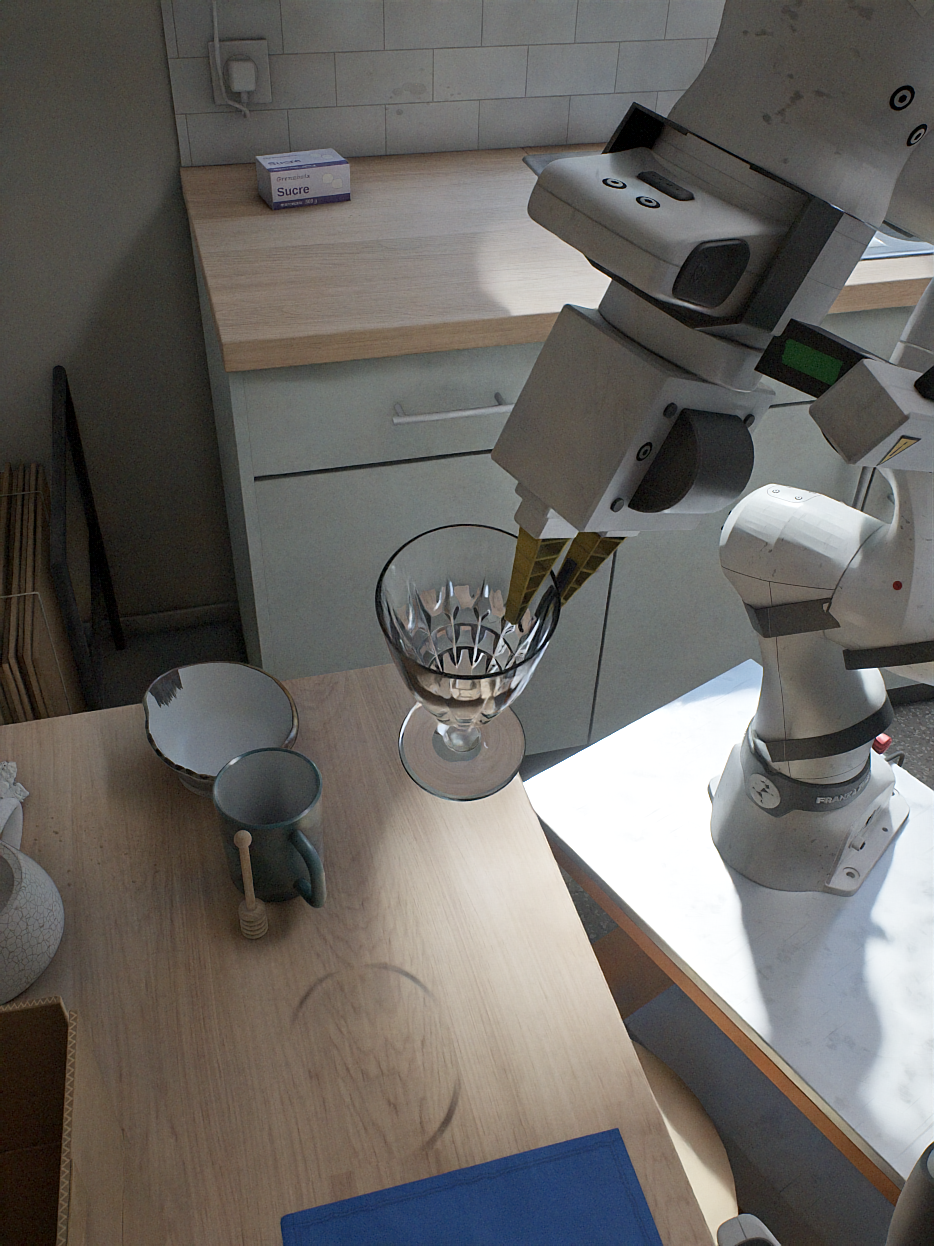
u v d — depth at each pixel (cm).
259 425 134.7
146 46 158.9
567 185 37.1
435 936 85.3
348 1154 72.4
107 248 174.8
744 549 96.8
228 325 128.1
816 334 39.6
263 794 89.5
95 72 159.3
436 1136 73.3
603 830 117.3
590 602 167.6
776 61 36.9
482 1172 71.6
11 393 185.3
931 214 44.3
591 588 165.8
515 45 171.1
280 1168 71.6
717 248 36.3
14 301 176.1
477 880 89.4
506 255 146.3
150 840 91.6
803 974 104.6
